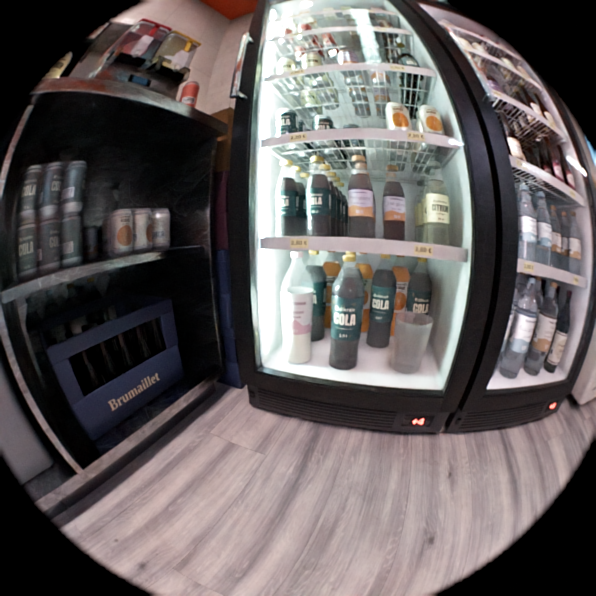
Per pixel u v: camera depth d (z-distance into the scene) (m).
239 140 0.469
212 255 0.646
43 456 0.119
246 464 0.475
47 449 0.150
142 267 0.774
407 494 0.332
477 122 0.259
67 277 0.261
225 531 0.257
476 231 0.346
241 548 0.215
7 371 0.115
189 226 0.642
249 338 0.588
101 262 0.336
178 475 0.395
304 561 0.187
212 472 0.431
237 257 0.545
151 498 0.290
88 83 0.102
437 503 0.270
